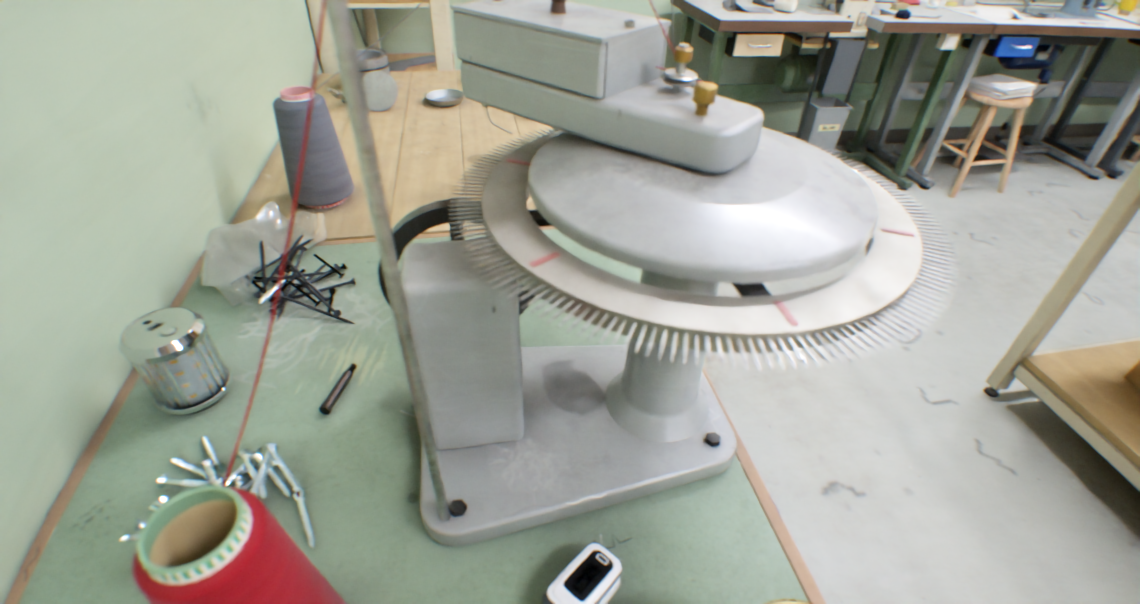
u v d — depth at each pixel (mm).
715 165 339
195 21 781
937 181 2779
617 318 286
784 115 2936
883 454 1424
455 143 1099
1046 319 1412
